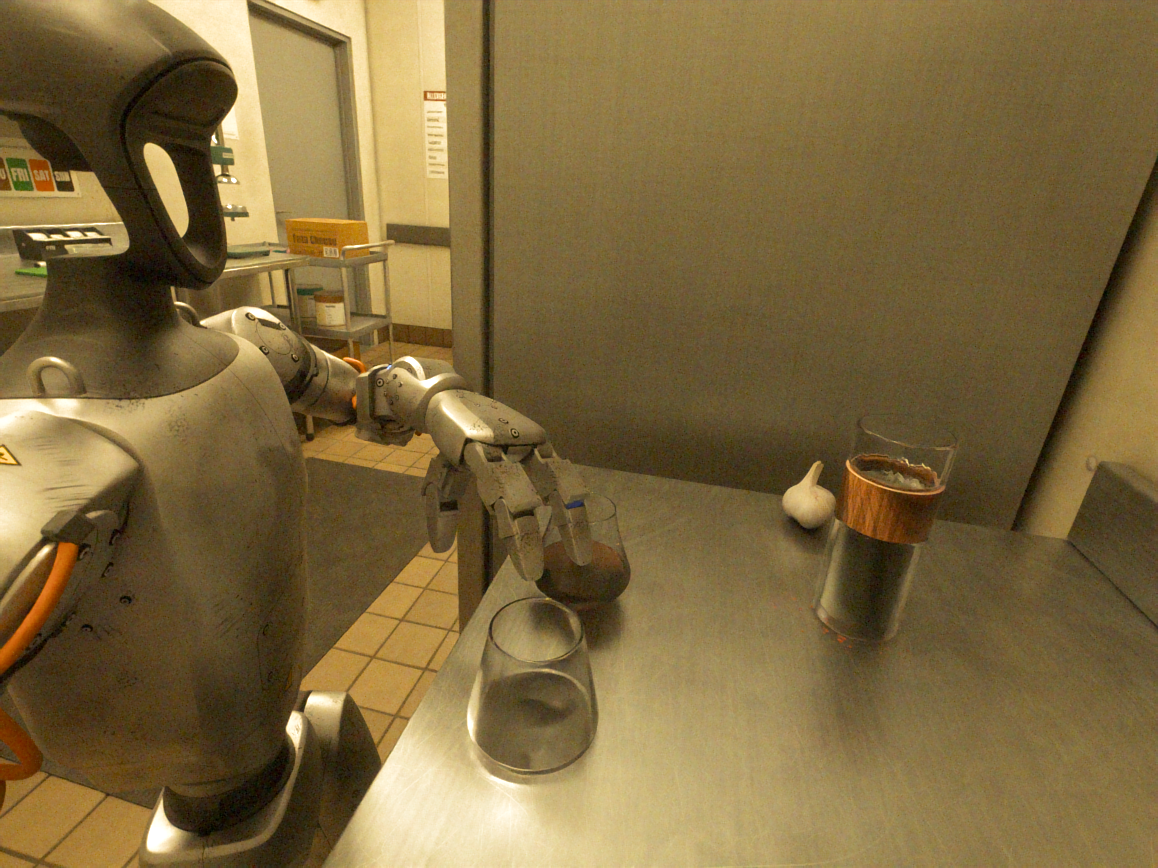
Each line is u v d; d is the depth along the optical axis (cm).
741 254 73.1
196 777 40.1
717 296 75.5
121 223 253.6
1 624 22.1
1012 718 42.2
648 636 47.9
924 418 74.9
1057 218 64.3
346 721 63.3
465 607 104.6
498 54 71.5
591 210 75.4
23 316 224.6
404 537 217.1
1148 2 56.8
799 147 67.6
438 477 47.1
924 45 61.8
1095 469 66.7
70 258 30.8
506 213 78.1
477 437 40.7
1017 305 68.1
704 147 69.8
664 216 73.6
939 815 35.2
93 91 26.3
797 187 69.1
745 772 37.0
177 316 36.4
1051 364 69.4
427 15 391.3
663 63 67.8
